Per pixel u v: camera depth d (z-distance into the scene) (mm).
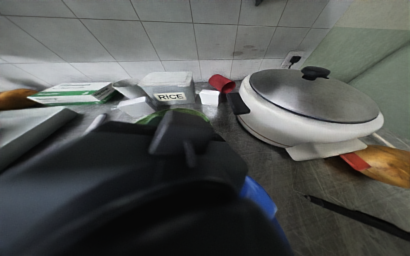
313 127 132
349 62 577
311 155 158
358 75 706
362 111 137
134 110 276
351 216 147
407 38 502
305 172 198
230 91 432
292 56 460
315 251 127
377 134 277
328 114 133
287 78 194
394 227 140
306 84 174
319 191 175
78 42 295
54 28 263
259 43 390
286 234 137
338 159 219
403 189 180
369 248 130
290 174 194
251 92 197
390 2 353
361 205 162
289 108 146
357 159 158
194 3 269
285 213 153
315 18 350
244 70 489
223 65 445
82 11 248
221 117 312
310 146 158
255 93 194
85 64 347
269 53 434
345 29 407
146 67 393
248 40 374
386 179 162
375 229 143
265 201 147
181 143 52
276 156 221
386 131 286
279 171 198
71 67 347
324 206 154
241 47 391
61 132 254
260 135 215
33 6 229
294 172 197
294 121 140
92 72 374
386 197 171
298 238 135
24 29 256
